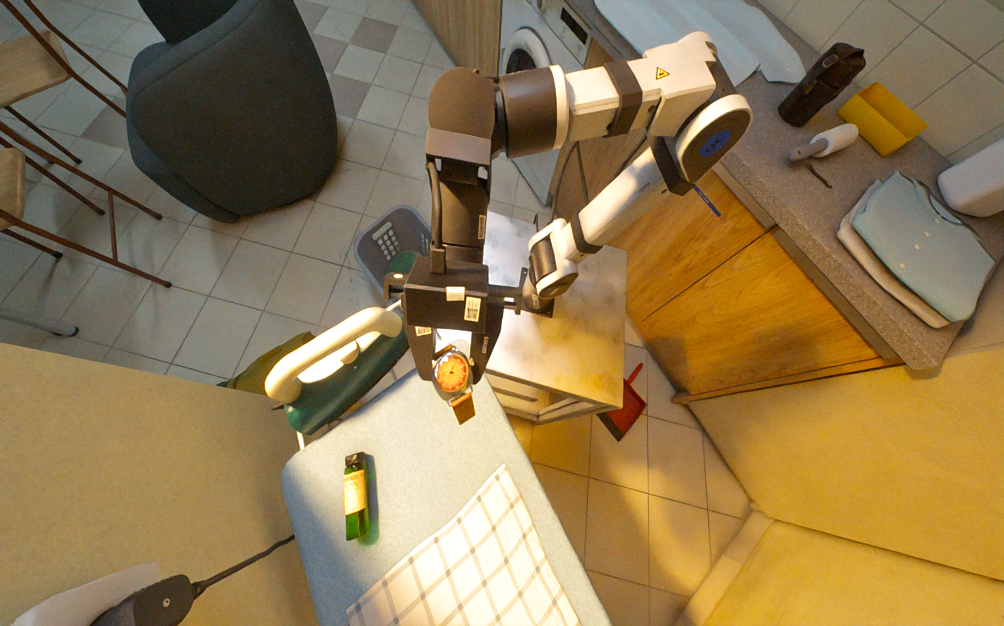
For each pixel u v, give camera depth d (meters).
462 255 0.264
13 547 0.210
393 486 0.462
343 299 1.466
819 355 0.800
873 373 0.730
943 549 0.753
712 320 1.049
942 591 0.743
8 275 1.359
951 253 0.636
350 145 1.790
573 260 0.464
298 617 0.410
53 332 1.272
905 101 0.831
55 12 1.932
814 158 0.763
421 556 0.435
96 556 0.247
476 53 1.688
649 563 1.213
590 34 1.008
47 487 0.238
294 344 0.929
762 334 0.913
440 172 0.250
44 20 1.265
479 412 0.510
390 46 2.120
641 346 1.528
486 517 0.459
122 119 1.701
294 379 0.434
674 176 0.315
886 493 0.813
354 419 0.489
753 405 1.068
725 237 0.889
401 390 0.511
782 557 1.077
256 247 1.515
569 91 0.249
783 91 0.847
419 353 0.301
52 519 0.233
